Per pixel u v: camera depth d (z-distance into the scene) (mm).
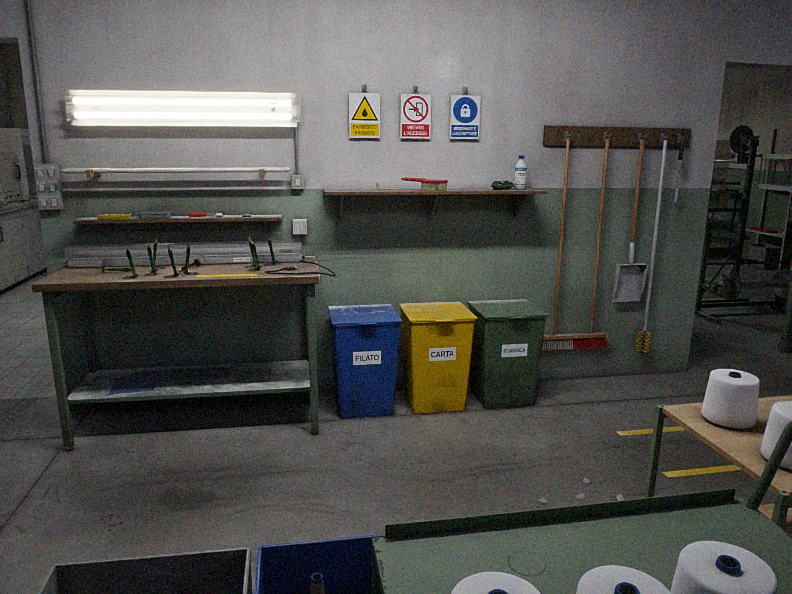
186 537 2448
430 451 3172
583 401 3811
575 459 3097
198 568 1940
